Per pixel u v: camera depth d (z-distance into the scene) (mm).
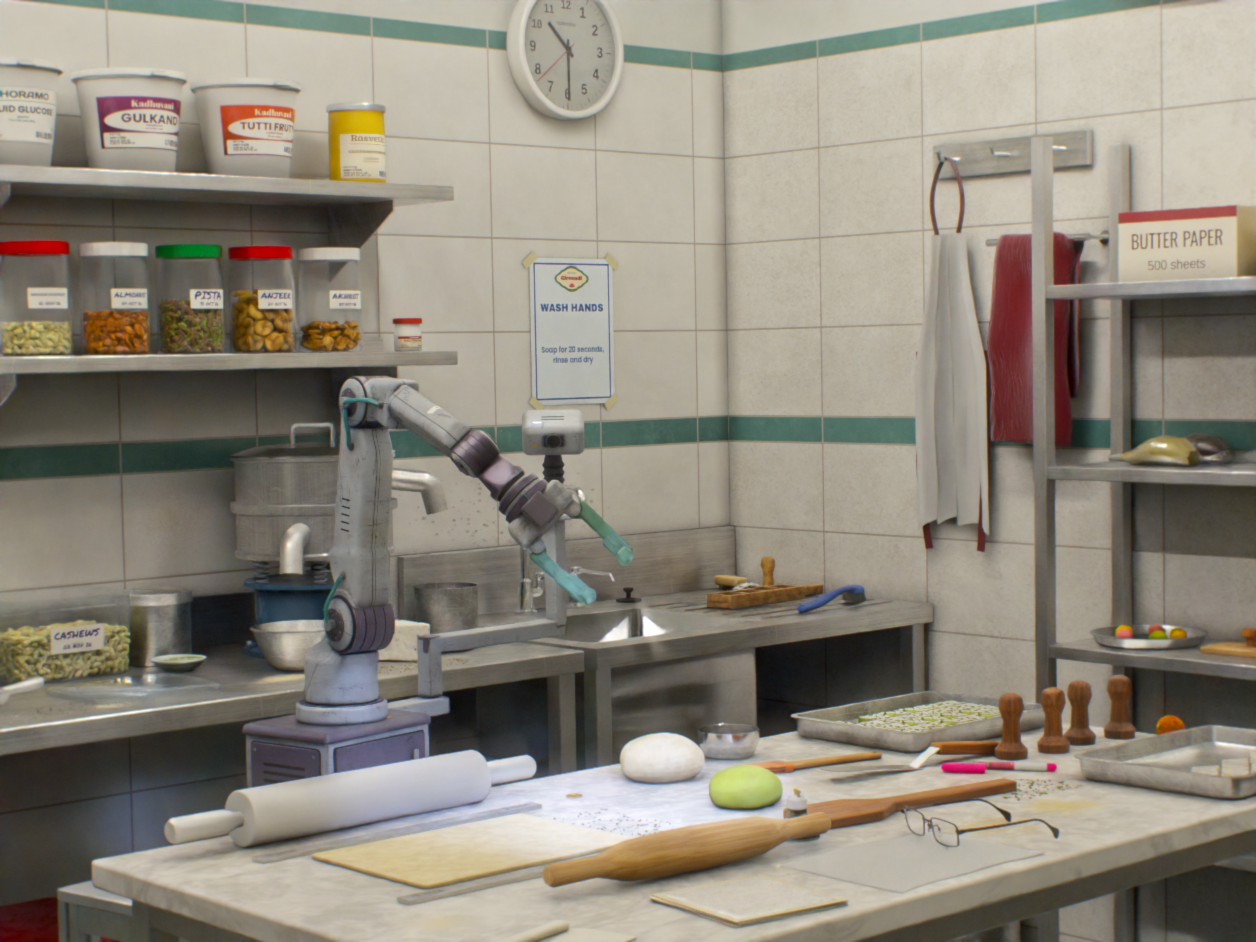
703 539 5159
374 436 2933
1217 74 4215
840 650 5005
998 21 4590
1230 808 2609
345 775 2584
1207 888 4323
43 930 3735
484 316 4735
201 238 4267
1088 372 4468
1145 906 4432
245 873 2369
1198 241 4002
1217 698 4284
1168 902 4391
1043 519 4222
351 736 2946
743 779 2641
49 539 4071
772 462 5133
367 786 2584
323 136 4447
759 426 5158
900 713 3204
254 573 4368
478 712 4503
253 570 4230
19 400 4023
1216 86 4218
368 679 3005
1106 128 4406
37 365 3762
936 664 4800
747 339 5173
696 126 5137
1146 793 2705
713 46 5166
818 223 4989
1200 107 4246
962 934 2316
